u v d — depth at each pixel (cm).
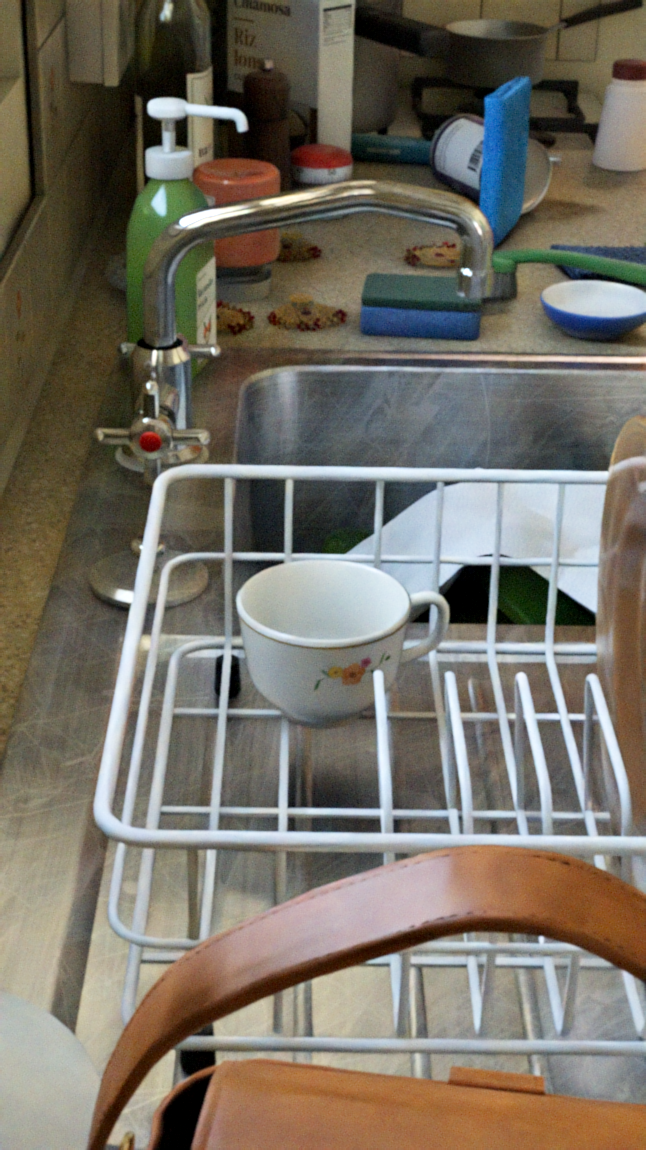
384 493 134.5
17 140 125.1
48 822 78.2
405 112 226.6
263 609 83.8
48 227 133.0
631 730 73.9
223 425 119.8
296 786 82.1
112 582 97.4
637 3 231.2
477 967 68.0
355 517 135.2
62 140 139.7
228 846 58.2
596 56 238.6
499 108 152.0
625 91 182.3
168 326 110.1
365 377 130.7
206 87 146.2
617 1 231.0
